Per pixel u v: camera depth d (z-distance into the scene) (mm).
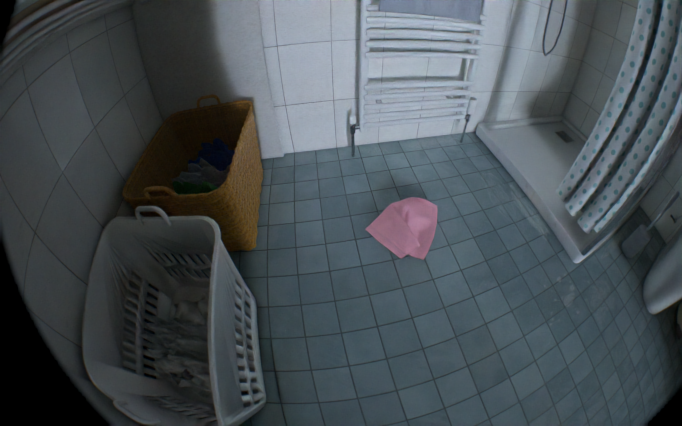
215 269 335
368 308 586
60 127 212
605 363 290
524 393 324
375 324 548
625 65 430
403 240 748
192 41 657
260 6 688
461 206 896
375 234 779
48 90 150
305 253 714
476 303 591
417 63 979
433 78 1042
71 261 171
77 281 165
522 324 512
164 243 421
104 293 219
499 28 951
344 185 961
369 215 853
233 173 557
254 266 650
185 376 224
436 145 1194
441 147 1184
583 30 1042
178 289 511
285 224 794
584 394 232
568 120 1403
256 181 820
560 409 227
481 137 1240
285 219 810
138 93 604
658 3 257
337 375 420
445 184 988
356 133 1123
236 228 590
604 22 928
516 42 1014
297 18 754
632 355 246
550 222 791
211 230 425
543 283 613
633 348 268
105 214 373
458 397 360
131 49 527
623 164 479
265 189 912
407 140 1215
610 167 531
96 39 323
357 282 650
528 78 1172
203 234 436
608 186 535
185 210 488
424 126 1198
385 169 1045
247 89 839
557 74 1208
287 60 838
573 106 1341
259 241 726
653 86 347
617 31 853
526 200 917
